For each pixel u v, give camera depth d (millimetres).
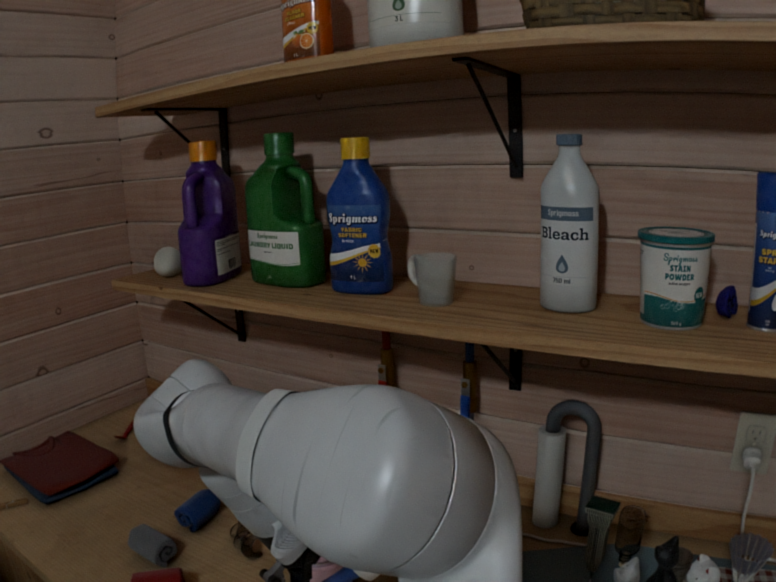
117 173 1535
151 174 1477
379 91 1076
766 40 520
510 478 276
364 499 229
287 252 1048
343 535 231
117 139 1524
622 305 856
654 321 738
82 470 1171
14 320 1292
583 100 888
